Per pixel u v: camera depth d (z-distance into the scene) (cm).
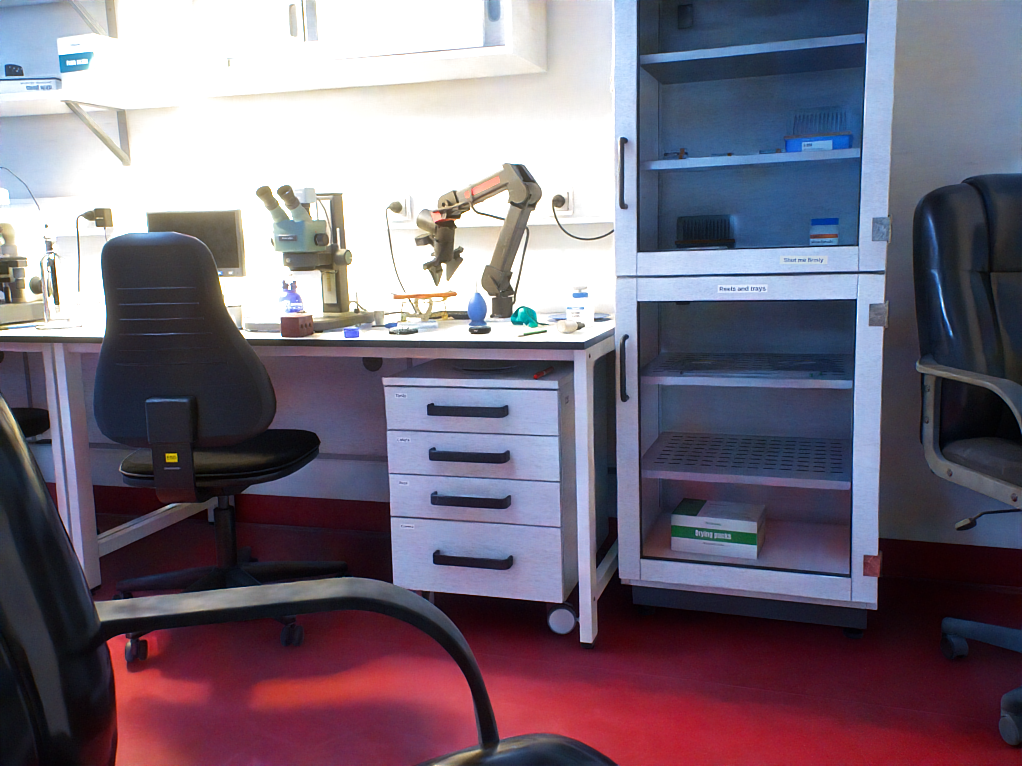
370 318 267.5
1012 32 244.0
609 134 278.3
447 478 233.0
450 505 229.6
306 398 314.8
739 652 224.7
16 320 294.4
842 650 225.1
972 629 216.3
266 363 317.5
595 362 259.3
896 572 271.8
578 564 223.7
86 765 69.8
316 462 326.0
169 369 219.9
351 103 301.9
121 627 80.0
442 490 233.9
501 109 287.2
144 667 226.8
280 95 309.2
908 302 260.4
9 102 308.2
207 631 245.7
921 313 211.2
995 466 192.1
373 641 235.7
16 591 66.2
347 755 185.4
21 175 345.2
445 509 234.5
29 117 340.3
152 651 235.3
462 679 214.4
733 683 209.8
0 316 288.8
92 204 327.8
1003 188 209.1
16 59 338.2
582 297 241.0
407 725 195.6
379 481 319.6
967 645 218.1
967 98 249.0
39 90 313.1
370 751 186.5
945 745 184.7
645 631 237.0
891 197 257.8
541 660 222.5
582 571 223.6
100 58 301.8
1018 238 210.4
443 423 231.1
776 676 212.8
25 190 345.7
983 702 200.7
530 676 214.9
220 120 317.3
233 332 219.1
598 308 287.0
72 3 308.5
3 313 289.8
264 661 227.2
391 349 232.1
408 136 297.7
